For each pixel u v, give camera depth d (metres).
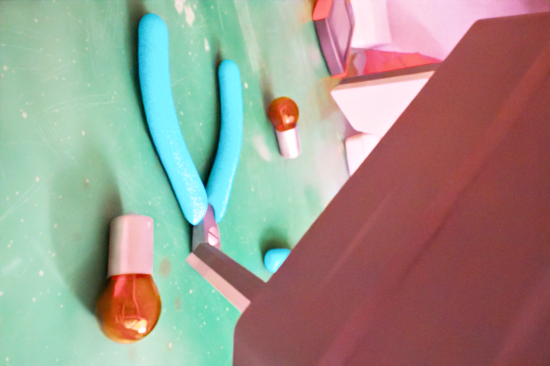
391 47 0.734
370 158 0.095
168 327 0.198
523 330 0.057
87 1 0.175
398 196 0.083
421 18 0.709
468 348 0.059
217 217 0.228
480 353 0.058
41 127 0.150
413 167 0.085
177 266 0.208
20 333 0.136
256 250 0.282
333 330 0.071
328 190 0.436
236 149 0.248
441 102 0.094
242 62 0.293
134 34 0.199
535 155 0.074
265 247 0.294
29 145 0.146
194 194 0.207
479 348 0.059
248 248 0.273
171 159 0.198
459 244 0.071
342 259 0.080
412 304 0.069
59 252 0.152
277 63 0.349
